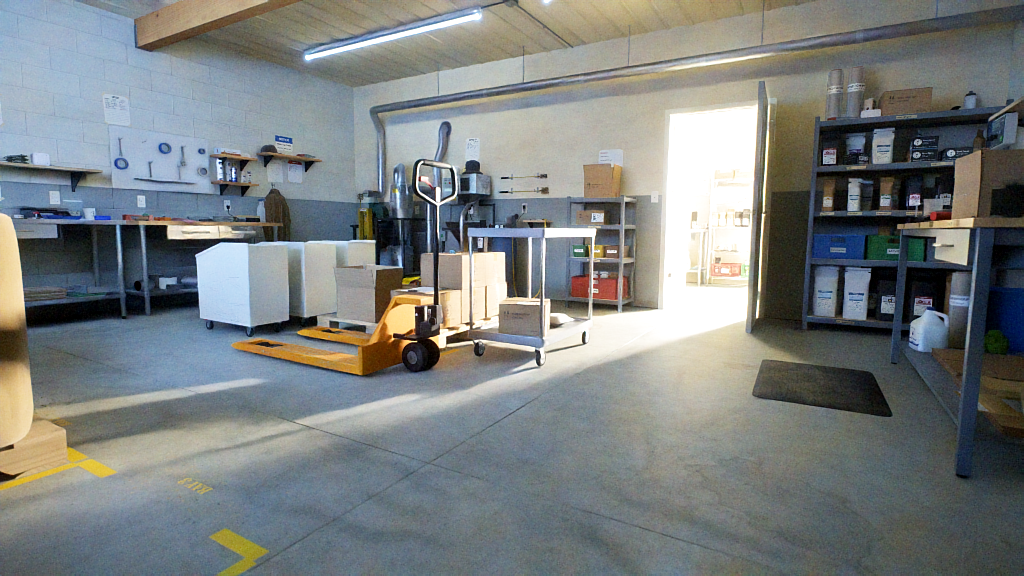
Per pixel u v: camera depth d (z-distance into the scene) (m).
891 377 3.016
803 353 3.589
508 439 2.087
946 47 4.176
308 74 6.893
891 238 4.101
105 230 5.019
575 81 5.474
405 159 7.166
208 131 5.810
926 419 2.345
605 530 1.461
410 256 6.825
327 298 4.494
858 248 4.217
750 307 4.233
